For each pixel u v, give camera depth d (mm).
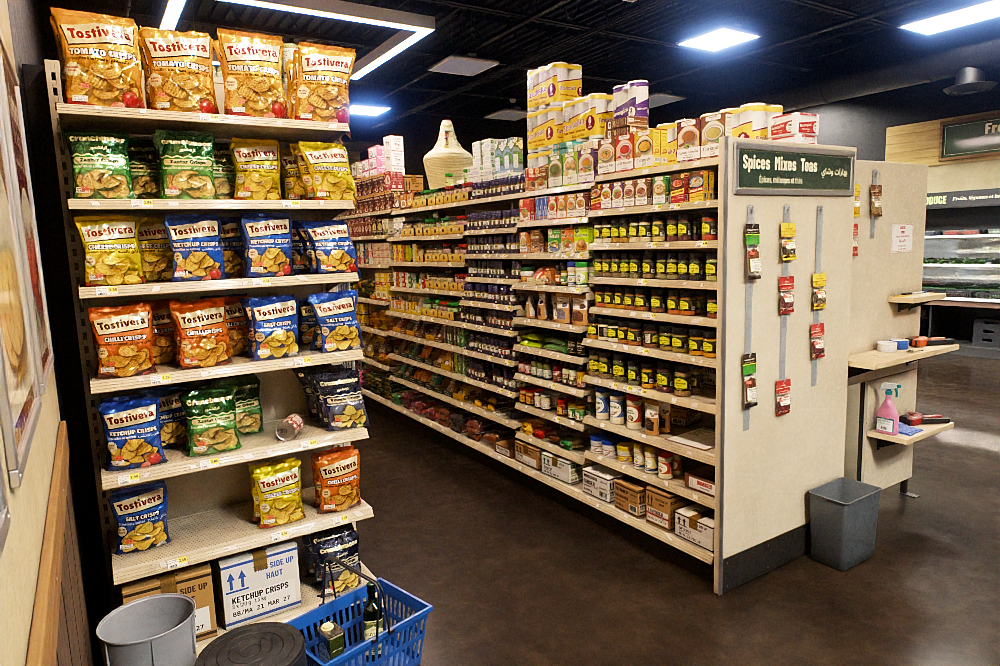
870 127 9124
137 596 2204
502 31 6537
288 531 2477
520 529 3479
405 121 11703
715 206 2714
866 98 9130
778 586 2833
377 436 5268
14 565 829
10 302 1056
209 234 2264
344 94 2496
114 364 2145
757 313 2729
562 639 2509
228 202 2251
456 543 3342
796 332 2890
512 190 4093
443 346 4868
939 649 2374
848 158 2964
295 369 2788
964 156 8163
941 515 3477
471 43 8829
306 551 2730
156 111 2112
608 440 3438
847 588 2799
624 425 3331
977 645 2389
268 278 2348
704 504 2861
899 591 2762
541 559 3144
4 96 1370
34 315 1435
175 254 2234
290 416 2554
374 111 9654
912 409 3689
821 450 3088
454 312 4714
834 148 2910
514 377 4072
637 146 3160
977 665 2281
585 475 3529
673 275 2991
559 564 3090
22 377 1100
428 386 5190
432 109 11095
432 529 3516
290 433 2485
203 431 2318
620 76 10883
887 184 3322
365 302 6106
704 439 3045
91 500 2528
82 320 2409
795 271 2843
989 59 6668
